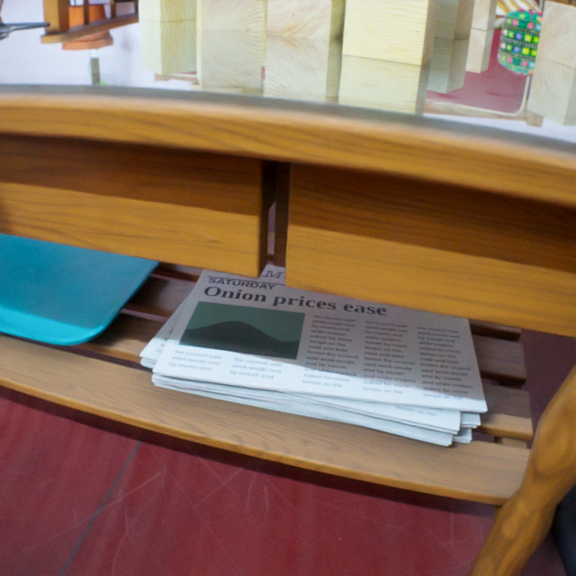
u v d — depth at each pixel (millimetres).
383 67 337
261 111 234
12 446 598
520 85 330
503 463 436
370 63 346
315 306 564
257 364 485
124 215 317
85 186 313
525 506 362
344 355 501
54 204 325
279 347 506
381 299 306
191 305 555
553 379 748
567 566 479
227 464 606
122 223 320
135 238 323
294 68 316
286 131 232
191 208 303
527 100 292
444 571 500
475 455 443
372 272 298
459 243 277
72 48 379
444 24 457
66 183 315
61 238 338
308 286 313
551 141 226
